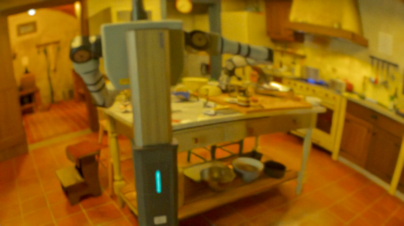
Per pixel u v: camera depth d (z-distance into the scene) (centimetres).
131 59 81.7
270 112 162.6
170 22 82.5
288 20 293.5
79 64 96.4
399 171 220.6
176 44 88.2
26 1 245.6
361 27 214.3
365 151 258.0
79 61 93.7
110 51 86.3
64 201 251.4
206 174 219.4
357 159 273.9
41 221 228.9
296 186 239.4
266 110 160.4
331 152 313.3
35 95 563.7
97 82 108.7
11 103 312.5
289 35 307.1
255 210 225.3
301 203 230.7
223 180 218.7
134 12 83.6
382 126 222.7
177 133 149.9
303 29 257.4
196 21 654.7
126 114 159.0
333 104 270.0
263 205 230.5
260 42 353.7
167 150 100.9
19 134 339.7
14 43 500.7
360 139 258.9
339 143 291.2
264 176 230.3
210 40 95.1
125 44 85.6
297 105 174.0
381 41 202.4
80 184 238.9
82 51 89.3
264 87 202.0
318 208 223.7
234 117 152.5
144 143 99.4
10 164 335.8
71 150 234.7
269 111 162.0
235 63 127.1
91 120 391.9
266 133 180.2
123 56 88.3
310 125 197.8
